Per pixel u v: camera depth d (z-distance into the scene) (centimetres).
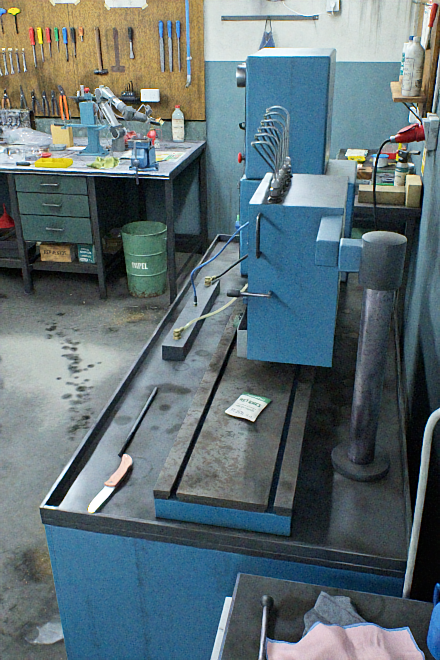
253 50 453.6
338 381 195.5
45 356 380.5
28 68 488.5
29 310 437.2
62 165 412.8
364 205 331.4
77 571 151.0
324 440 169.6
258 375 183.6
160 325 223.8
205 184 497.4
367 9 428.0
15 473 286.7
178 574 144.5
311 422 176.9
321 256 141.6
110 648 161.2
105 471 159.5
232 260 286.6
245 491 140.6
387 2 423.9
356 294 252.4
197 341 219.4
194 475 145.5
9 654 207.4
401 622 110.7
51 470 288.2
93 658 164.4
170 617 151.4
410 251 337.3
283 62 231.0
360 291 254.9
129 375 195.3
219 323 231.3
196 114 477.8
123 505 148.7
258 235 158.9
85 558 148.5
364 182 354.9
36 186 423.4
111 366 369.3
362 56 441.0
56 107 495.5
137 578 147.8
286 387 177.8
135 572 147.1
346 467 156.7
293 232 160.8
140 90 478.5
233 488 141.5
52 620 218.6
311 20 437.8
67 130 464.3
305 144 242.0
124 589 150.4
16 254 468.7
